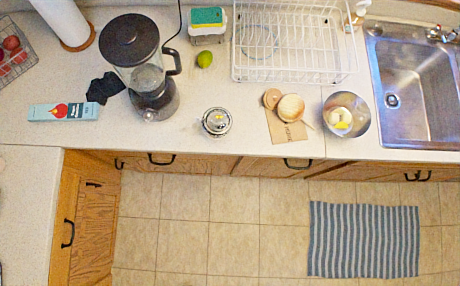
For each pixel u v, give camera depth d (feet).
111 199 5.045
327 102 2.968
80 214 3.773
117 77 3.302
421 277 5.190
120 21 2.045
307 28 3.369
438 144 2.919
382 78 3.824
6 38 3.330
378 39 3.289
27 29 3.570
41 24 3.576
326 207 5.651
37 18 3.608
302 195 5.767
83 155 3.948
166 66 3.315
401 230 5.452
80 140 3.127
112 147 3.090
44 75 3.367
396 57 3.589
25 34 3.550
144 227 5.746
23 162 3.092
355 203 5.669
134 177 6.021
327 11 3.425
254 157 3.395
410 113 3.674
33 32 3.550
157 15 3.508
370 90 3.127
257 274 5.418
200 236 5.653
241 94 3.181
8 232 2.895
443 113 3.333
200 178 5.952
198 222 5.725
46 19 2.862
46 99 3.280
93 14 3.566
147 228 5.738
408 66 3.753
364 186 5.748
